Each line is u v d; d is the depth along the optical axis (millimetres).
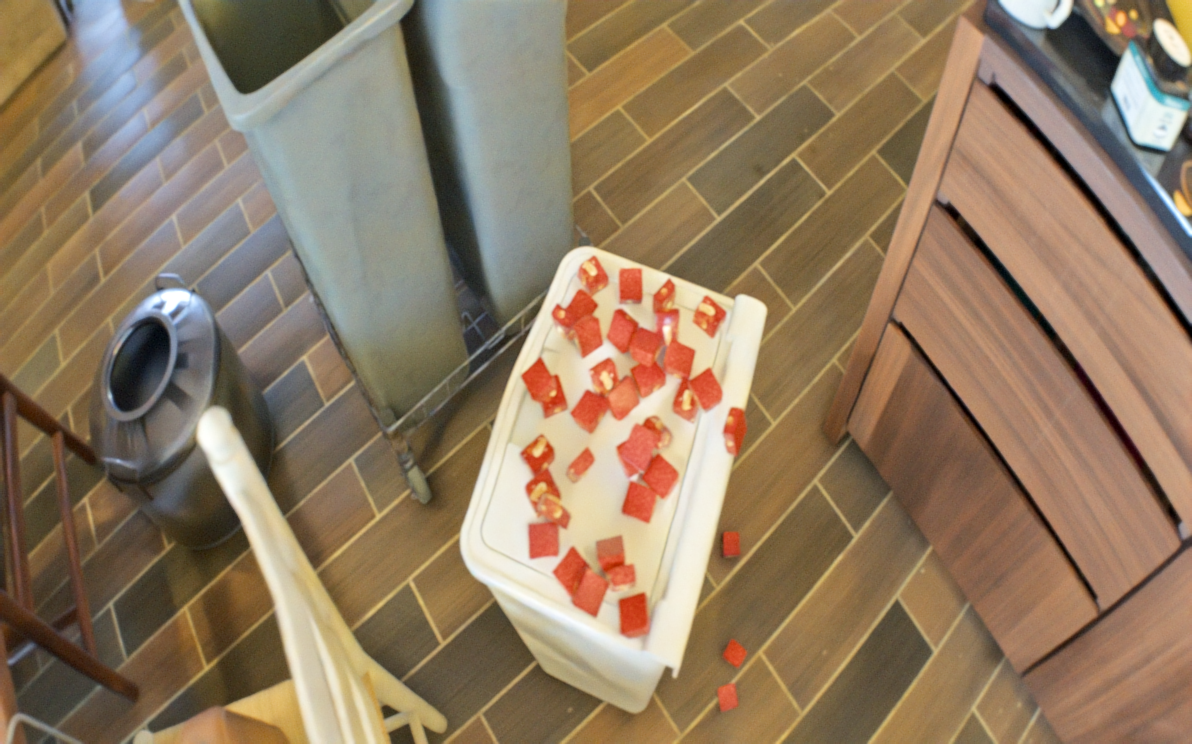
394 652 1405
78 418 1694
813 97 1931
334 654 663
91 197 2049
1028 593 1076
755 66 1993
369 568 1481
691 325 993
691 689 1334
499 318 1504
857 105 1912
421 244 1176
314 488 1565
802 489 1477
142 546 1529
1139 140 622
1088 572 912
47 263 1955
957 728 1231
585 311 992
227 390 1388
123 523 1558
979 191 866
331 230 1021
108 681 1277
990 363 978
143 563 1511
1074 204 719
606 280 1015
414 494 1488
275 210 1913
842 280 1677
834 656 1329
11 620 1006
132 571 1504
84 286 1888
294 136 881
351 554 1496
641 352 941
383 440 1600
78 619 1283
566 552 855
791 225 1753
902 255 1070
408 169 1061
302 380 1680
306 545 1510
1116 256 683
